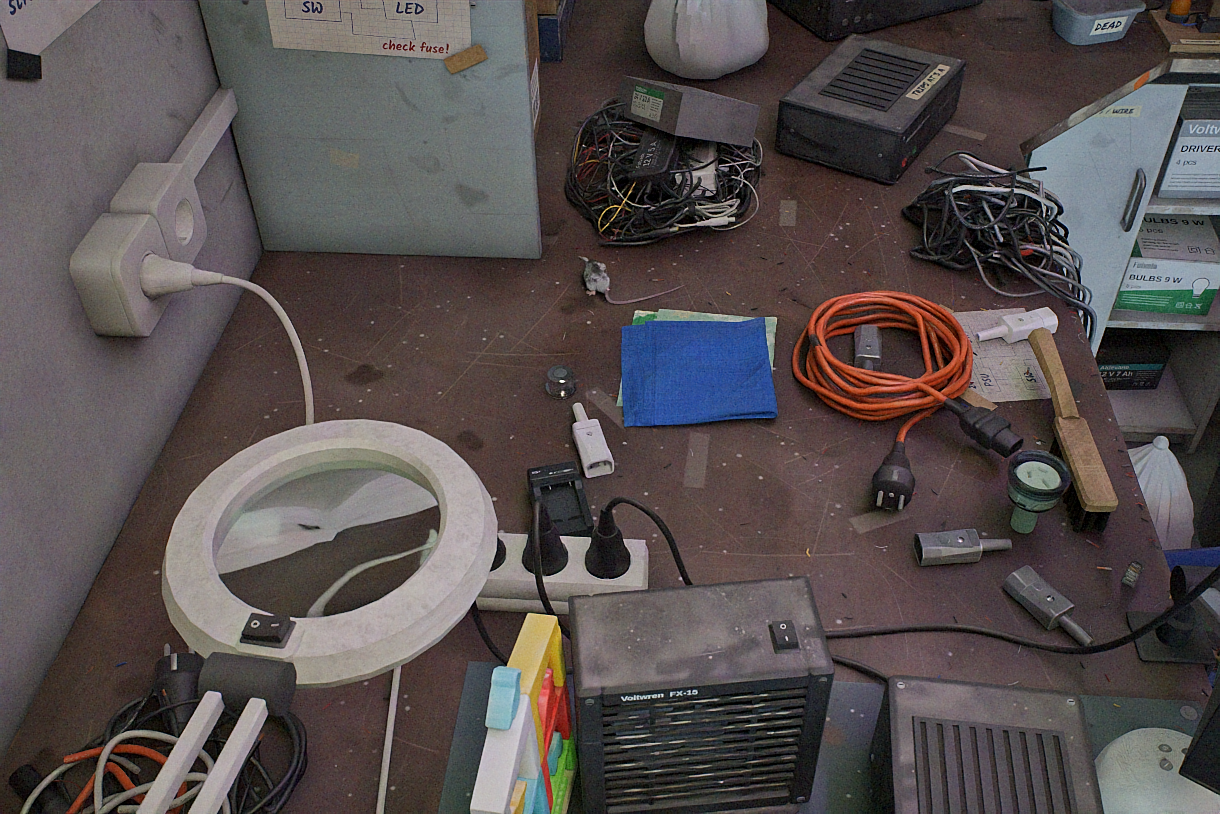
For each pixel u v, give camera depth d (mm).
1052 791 757
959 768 772
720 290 1329
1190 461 2341
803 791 834
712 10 1624
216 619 589
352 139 1289
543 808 776
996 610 990
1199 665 945
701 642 754
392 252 1389
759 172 1505
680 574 946
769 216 1439
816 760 808
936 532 1034
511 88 1232
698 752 788
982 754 777
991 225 1278
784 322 1284
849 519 1068
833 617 987
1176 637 943
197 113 1212
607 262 1373
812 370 1197
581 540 1000
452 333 1279
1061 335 1259
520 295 1328
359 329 1287
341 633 581
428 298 1327
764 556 1038
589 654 748
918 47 1774
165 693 893
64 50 955
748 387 1190
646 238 1390
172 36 1148
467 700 930
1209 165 1952
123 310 1001
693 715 757
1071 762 774
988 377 1210
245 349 1265
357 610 589
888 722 802
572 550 992
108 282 981
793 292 1324
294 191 1341
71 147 972
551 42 1732
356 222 1363
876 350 1215
